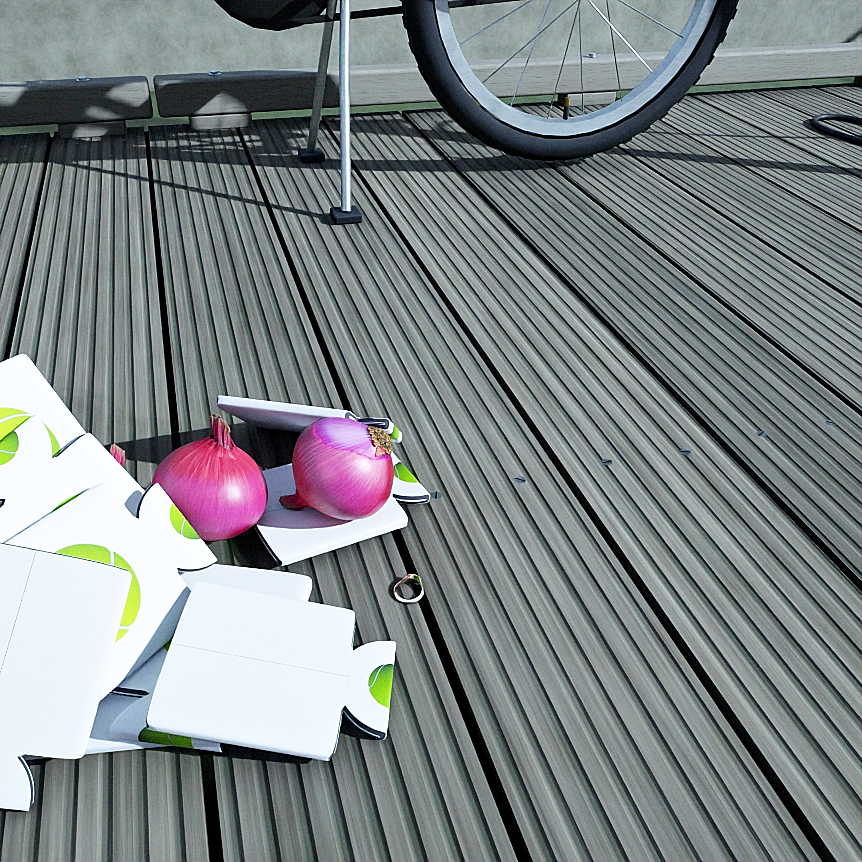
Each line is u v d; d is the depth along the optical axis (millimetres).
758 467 662
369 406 720
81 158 1226
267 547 559
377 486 552
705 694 486
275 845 409
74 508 477
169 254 962
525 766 446
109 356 777
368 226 1043
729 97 1597
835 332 846
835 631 527
